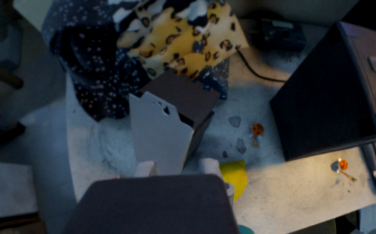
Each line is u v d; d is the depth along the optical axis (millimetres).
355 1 333
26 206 753
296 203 464
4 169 592
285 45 400
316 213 480
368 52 167
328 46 188
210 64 302
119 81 271
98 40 180
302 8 376
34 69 737
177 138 239
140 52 216
